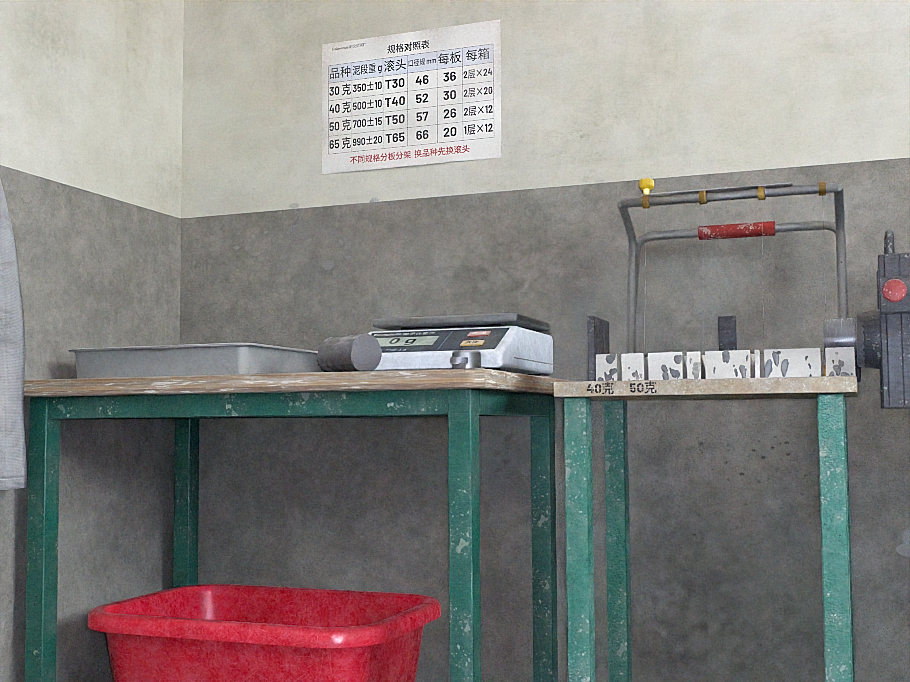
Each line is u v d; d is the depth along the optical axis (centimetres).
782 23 213.2
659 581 214.5
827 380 154.9
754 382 158.4
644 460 217.0
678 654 212.3
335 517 239.7
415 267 236.9
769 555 207.6
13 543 204.4
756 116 213.8
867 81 207.0
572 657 166.2
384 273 239.4
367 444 238.2
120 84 238.9
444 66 237.4
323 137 246.6
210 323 254.0
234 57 256.5
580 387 167.3
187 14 262.0
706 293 214.9
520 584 224.2
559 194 226.7
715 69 217.2
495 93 232.8
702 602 211.3
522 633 223.4
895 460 201.0
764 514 208.4
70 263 221.9
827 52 209.9
